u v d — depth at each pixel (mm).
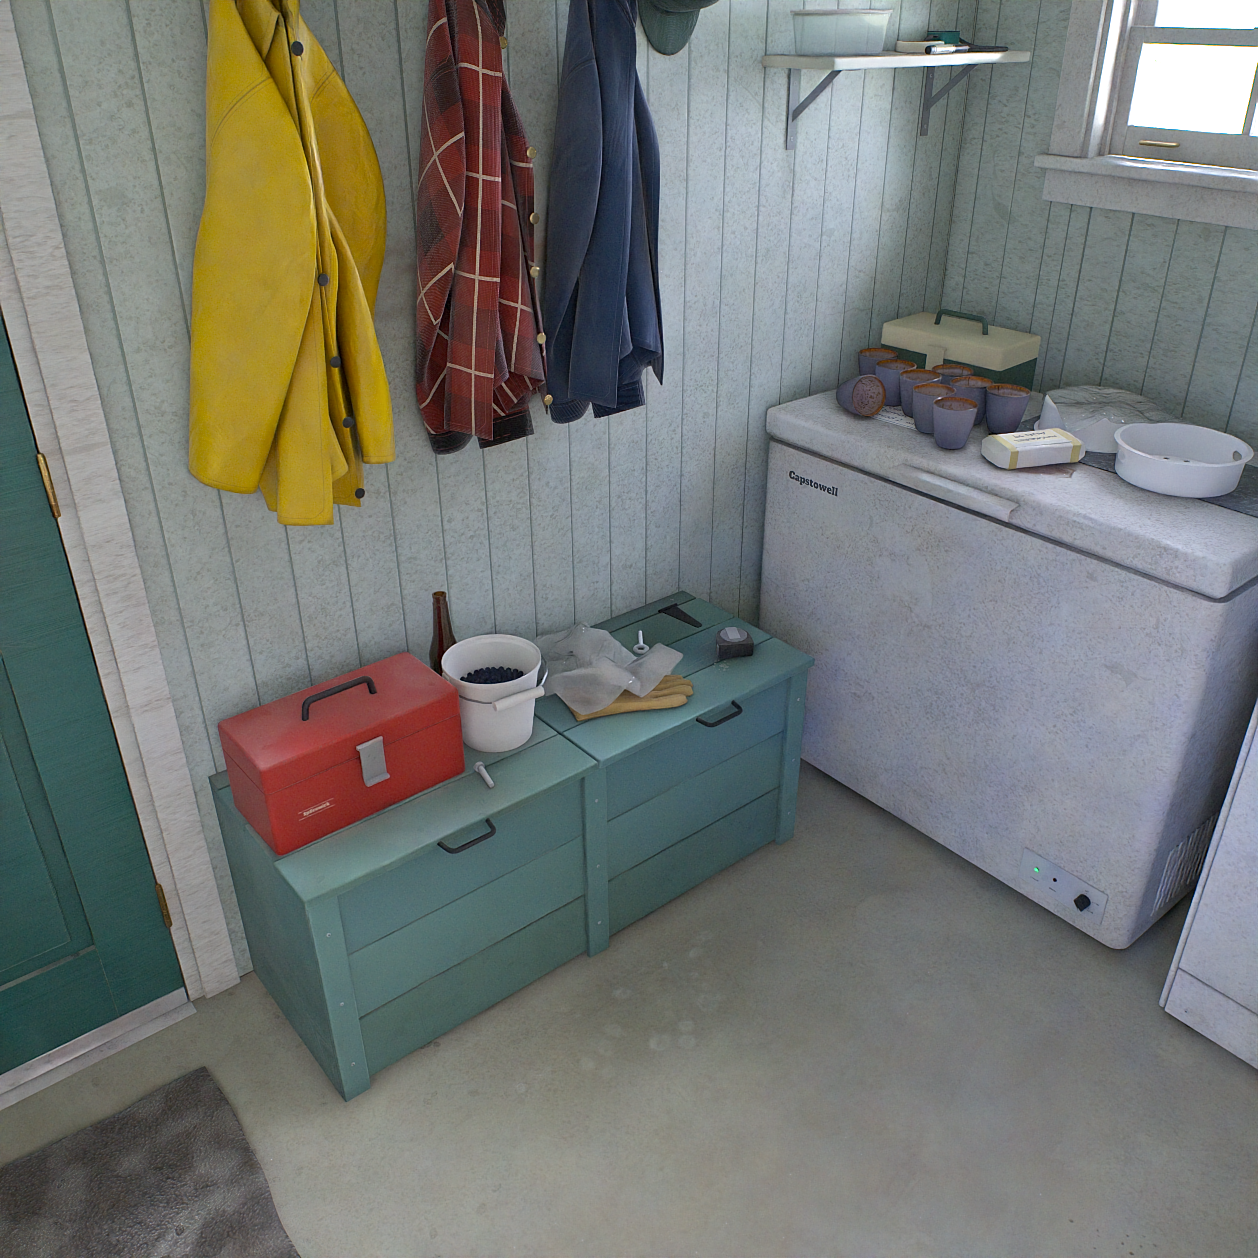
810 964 2133
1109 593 1879
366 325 1607
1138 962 2128
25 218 1407
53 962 1859
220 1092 1872
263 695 1911
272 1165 1765
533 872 1966
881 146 2363
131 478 1631
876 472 2194
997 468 2059
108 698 1735
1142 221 2259
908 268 2571
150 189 1500
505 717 1913
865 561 2293
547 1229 1670
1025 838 2190
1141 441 2086
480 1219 1685
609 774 1994
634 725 2027
